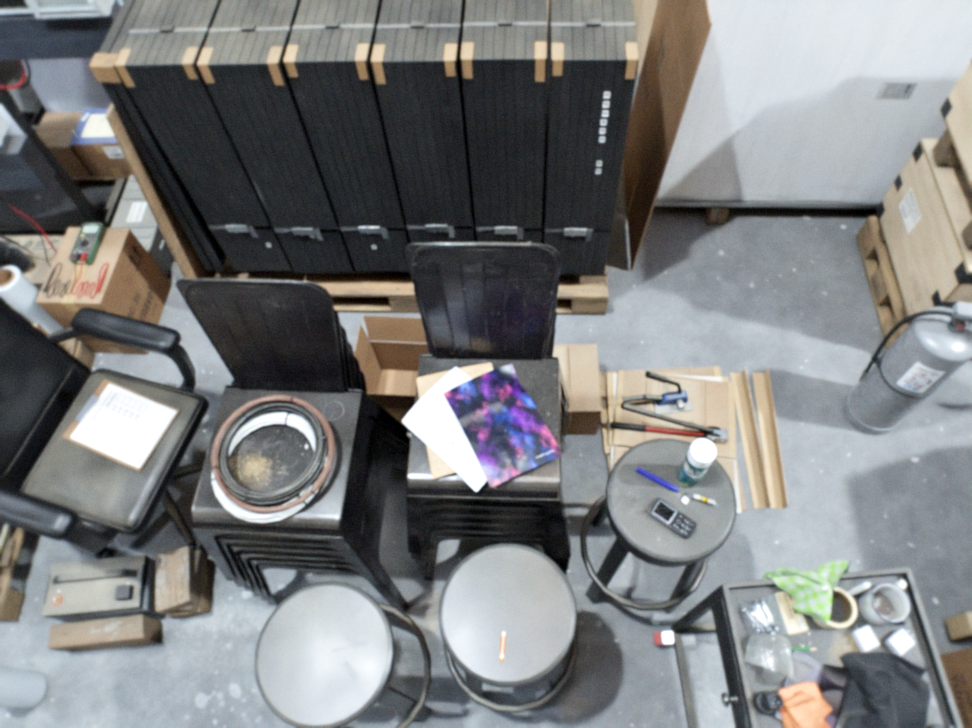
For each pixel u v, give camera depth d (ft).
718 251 10.268
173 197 8.181
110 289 8.880
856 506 8.341
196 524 5.828
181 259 9.108
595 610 7.898
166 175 7.836
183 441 7.462
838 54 8.186
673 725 7.294
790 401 9.049
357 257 9.057
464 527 6.791
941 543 8.079
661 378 8.344
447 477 5.866
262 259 9.177
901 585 5.276
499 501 5.927
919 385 7.615
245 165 7.648
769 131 9.176
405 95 6.734
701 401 9.008
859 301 9.747
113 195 10.781
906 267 8.919
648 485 6.055
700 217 10.592
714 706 7.364
